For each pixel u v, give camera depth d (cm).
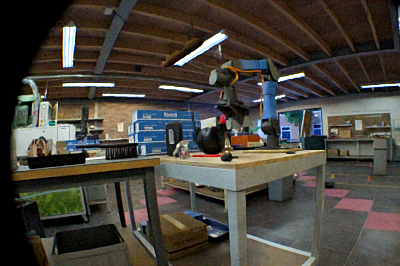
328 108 778.2
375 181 323.1
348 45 329.7
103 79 413.0
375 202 211.9
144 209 252.1
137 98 673.4
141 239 124.7
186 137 142.9
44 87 324.9
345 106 720.0
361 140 683.6
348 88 676.6
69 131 304.4
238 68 78.5
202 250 114.5
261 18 272.8
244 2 228.0
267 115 94.9
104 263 65.5
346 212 199.6
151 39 310.3
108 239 91.6
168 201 295.2
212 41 305.2
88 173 56.6
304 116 621.6
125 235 114.8
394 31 189.5
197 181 60.4
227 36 288.5
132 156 77.8
